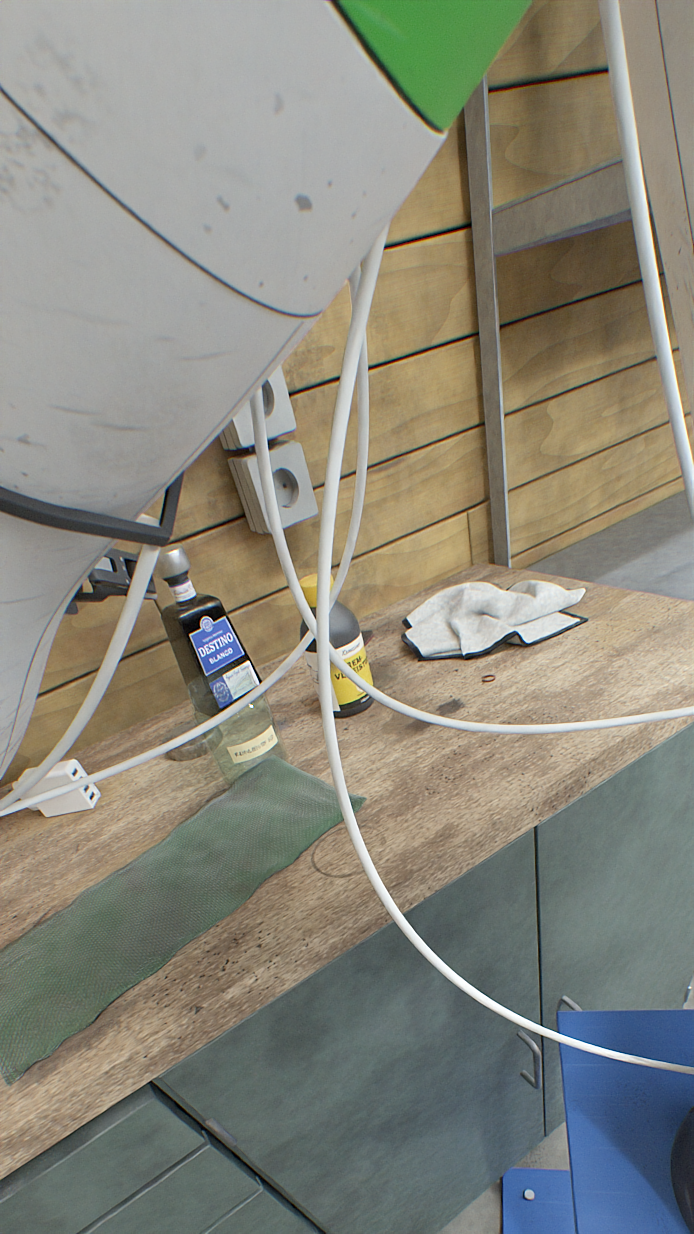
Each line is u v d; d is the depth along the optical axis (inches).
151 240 3.42
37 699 27.46
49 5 2.59
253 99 2.99
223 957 16.74
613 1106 17.32
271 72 2.92
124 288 3.62
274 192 3.41
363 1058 21.72
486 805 19.13
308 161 3.34
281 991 17.07
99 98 2.85
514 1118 35.28
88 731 29.40
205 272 3.67
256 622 31.27
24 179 3.08
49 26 2.64
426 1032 23.41
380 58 3.08
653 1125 16.72
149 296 3.70
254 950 16.68
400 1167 29.24
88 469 4.91
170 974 16.70
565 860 22.48
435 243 26.82
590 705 22.07
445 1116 29.06
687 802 25.87
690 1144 14.99
